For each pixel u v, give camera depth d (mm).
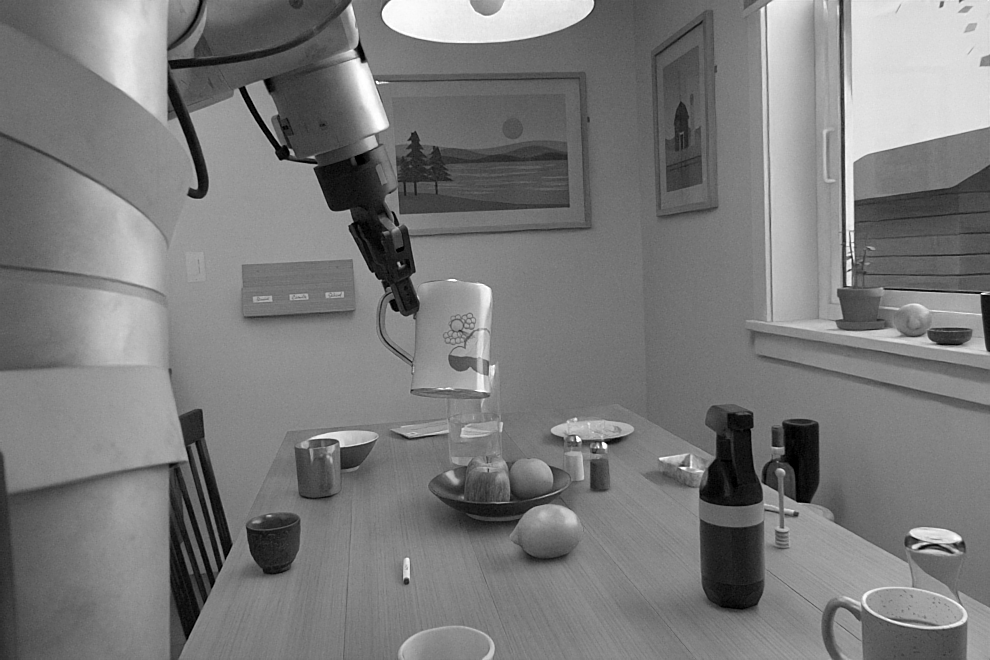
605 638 848
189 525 3034
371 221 765
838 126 2104
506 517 1245
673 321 2943
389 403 3118
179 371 2983
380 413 3115
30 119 189
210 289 2976
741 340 2412
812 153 2194
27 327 184
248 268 2984
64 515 186
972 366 1445
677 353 2924
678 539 1127
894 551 1753
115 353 202
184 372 2986
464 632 720
